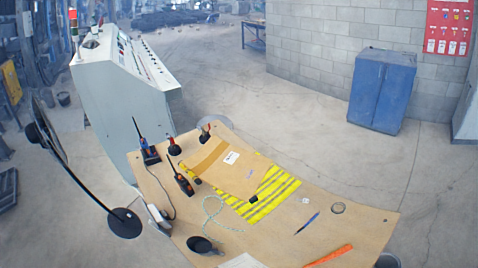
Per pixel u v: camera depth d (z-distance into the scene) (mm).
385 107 1480
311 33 2653
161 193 364
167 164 536
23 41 764
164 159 561
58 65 1973
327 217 323
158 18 8239
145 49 1847
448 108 1263
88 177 451
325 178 1061
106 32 1374
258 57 4235
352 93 1752
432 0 1484
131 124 820
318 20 2559
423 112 1493
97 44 941
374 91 1577
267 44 3338
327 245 188
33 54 1002
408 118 1615
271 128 1801
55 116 810
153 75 1238
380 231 180
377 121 1527
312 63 2661
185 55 4141
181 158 597
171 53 4198
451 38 1327
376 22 1975
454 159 685
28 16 909
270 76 3212
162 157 569
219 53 4445
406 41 1718
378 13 1953
